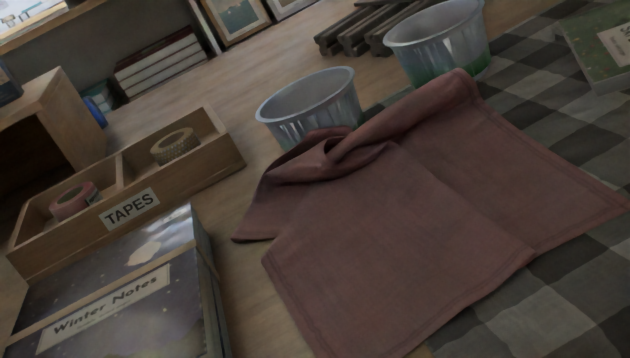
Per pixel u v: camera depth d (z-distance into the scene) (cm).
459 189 43.0
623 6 54.0
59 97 84.3
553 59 54.2
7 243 76.9
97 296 45.0
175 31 259.3
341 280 40.1
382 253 40.3
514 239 34.9
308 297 40.1
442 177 45.3
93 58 254.6
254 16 255.6
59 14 223.0
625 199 34.9
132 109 111.0
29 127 96.1
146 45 258.1
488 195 40.9
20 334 45.2
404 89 63.3
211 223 56.3
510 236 35.2
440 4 61.0
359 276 39.6
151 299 41.3
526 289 32.5
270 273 43.9
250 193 58.2
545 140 43.8
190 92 102.9
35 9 423.9
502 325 31.0
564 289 31.3
